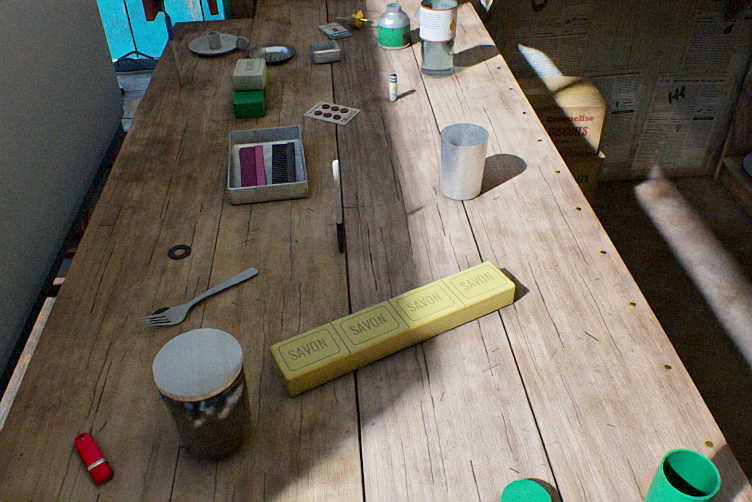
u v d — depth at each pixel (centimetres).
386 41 143.7
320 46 143.5
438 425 67.5
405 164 107.4
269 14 164.6
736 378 182.9
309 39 150.9
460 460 64.3
